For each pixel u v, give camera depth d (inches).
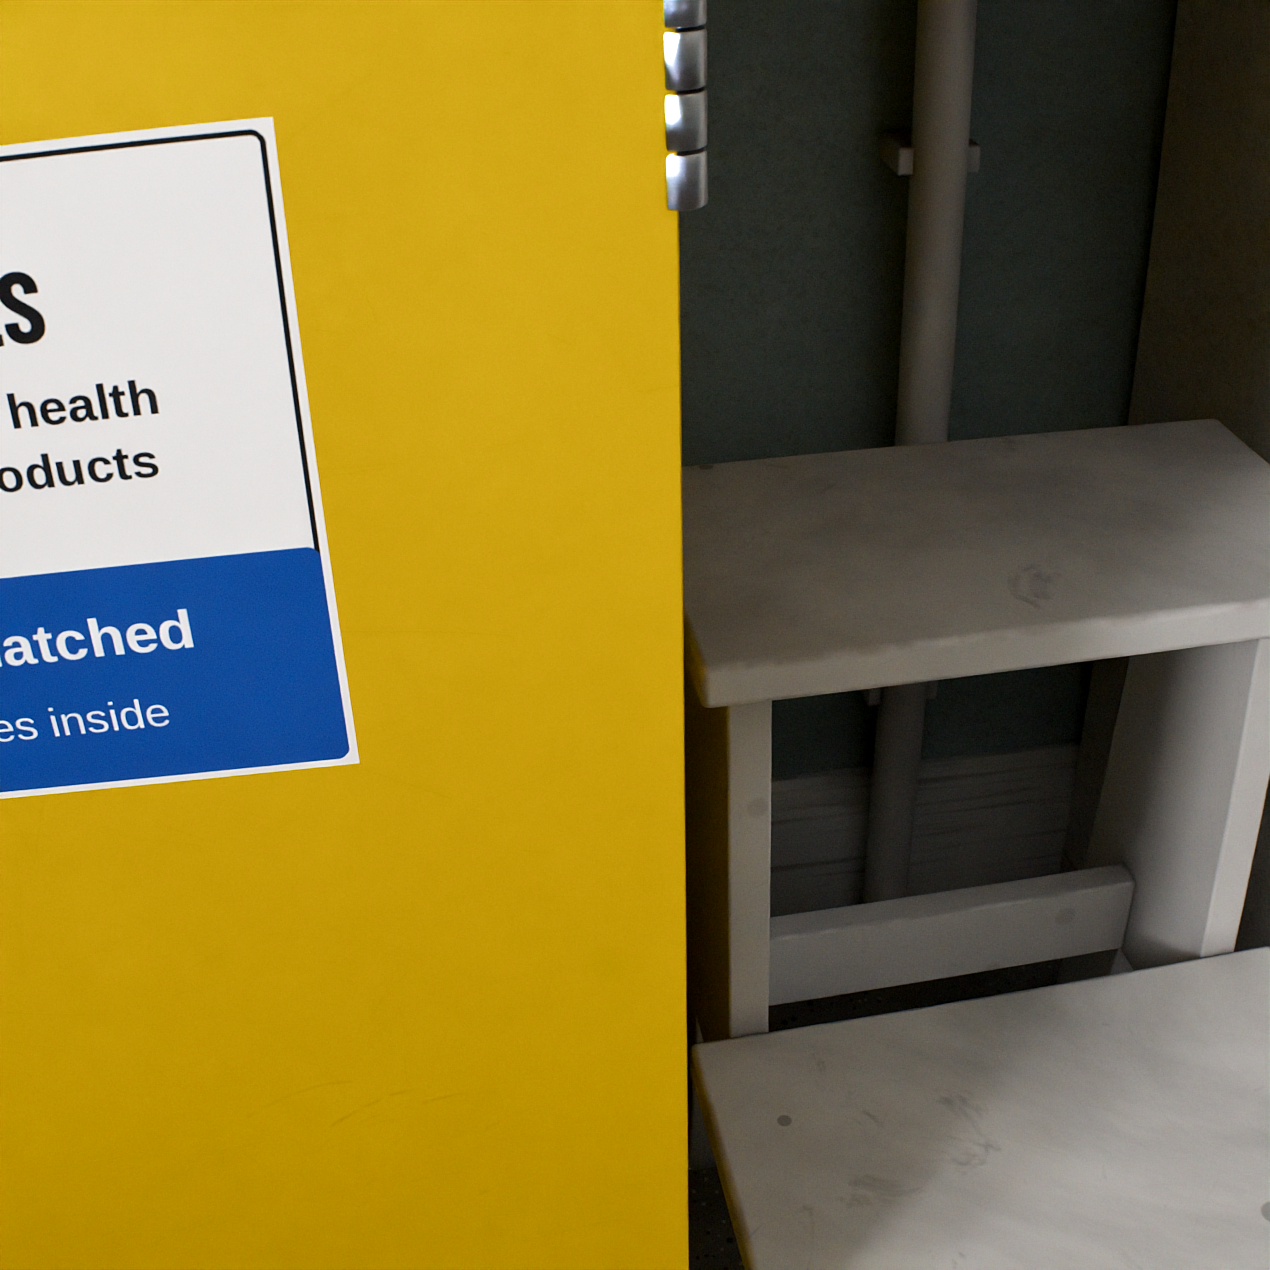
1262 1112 26.56
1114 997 29.20
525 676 14.00
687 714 29.57
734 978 28.22
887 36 32.55
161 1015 15.50
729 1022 28.75
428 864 14.96
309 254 11.71
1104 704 40.82
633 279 12.21
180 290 11.68
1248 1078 27.26
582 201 11.81
